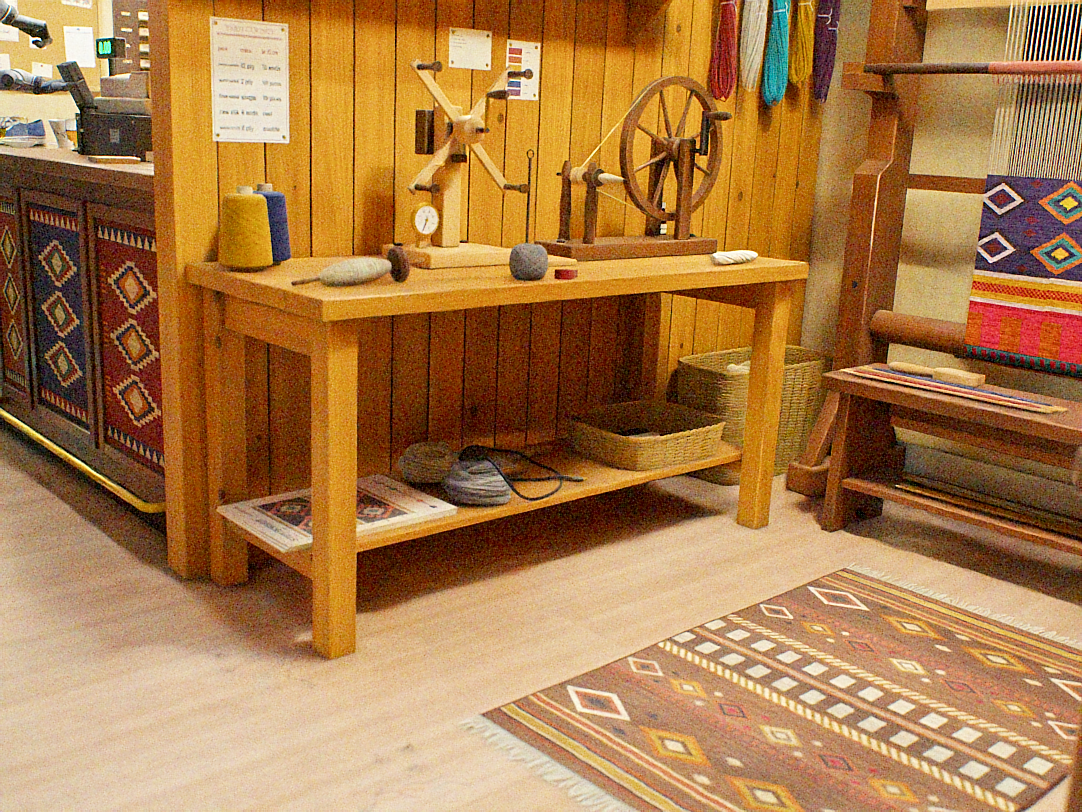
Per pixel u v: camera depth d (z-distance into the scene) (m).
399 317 2.841
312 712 2.057
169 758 1.891
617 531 3.050
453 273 2.466
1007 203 3.044
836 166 3.781
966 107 3.420
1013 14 3.280
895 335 3.356
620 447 2.892
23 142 3.590
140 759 1.885
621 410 3.220
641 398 3.367
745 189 3.608
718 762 1.942
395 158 2.738
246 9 2.417
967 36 3.390
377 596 2.568
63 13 5.091
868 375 2.993
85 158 3.034
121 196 2.731
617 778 1.881
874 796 1.862
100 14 5.187
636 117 2.876
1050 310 2.994
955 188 3.299
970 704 2.181
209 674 2.179
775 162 3.678
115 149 3.074
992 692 2.233
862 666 2.319
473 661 2.279
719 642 2.400
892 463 3.665
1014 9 3.276
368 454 2.866
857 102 3.693
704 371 3.407
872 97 3.330
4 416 3.395
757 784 1.881
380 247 2.761
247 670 2.201
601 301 3.293
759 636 2.437
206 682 2.148
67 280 3.061
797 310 3.923
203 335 2.508
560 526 3.069
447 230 2.625
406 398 2.907
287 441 2.704
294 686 2.148
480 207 2.934
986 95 3.370
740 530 3.099
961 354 3.225
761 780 1.894
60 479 3.273
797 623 2.510
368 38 2.621
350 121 2.636
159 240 2.481
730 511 3.252
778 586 2.726
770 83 3.476
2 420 3.789
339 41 2.575
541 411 3.228
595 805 1.813
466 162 2.602
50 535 2.845
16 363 3.482
